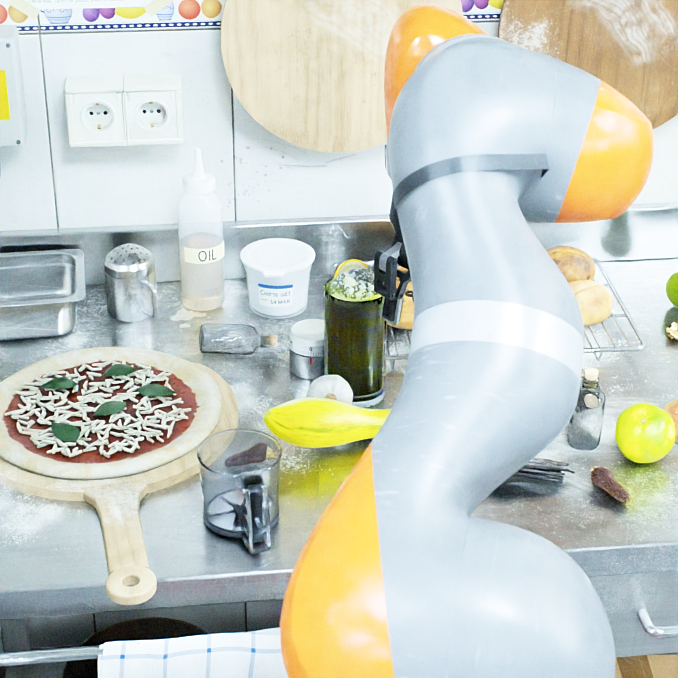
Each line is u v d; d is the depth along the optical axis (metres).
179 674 1.474
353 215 2.088
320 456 1.677
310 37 1.900
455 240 1.092
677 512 1.587
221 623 2.426
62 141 1.977
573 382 1.078
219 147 2.010
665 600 1.593
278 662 1.489
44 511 1.575
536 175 1.137
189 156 2.011
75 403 1.732
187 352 1.888
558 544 1.534
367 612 0.977
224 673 1.481
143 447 1.662
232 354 1.885
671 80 1.994
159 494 1.606
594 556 1.534
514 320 1.058
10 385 1.769
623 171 1.153
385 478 1.025
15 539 1.531
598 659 0.985
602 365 1.871
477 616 0.958
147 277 1.938
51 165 1.994
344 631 0.981
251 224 2.041
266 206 2.064
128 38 1.919
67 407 1.727
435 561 0.982
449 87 1.130
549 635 0.960
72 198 2.020
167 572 1.485
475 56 1.145
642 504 1.600
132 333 1.932
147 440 1.674
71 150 1.985
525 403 1.046
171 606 1.494
